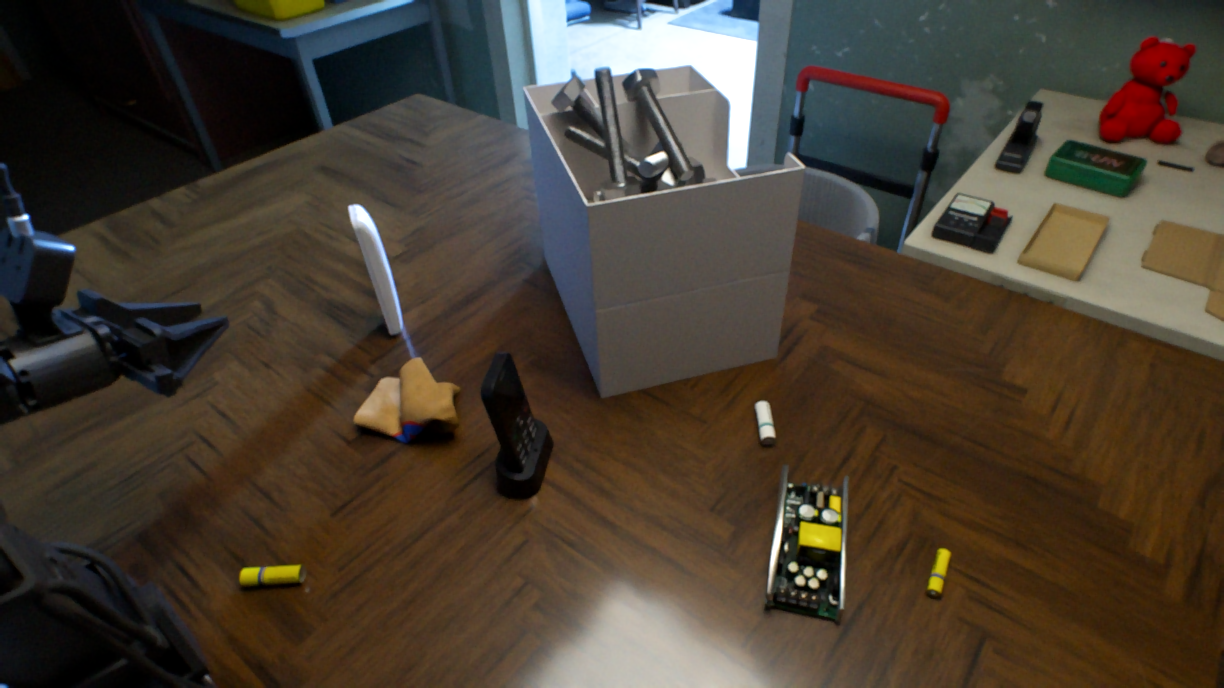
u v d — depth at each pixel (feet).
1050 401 2.390
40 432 2.409
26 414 1.645
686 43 12.999
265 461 2.283
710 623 1.827
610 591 1.903
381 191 3.639
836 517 1.968
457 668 1.757
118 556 2.029
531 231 3.303
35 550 1.085
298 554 2.017
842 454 2.240
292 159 3.952
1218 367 2.495
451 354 2.655
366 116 4.382
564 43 8.750
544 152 2.464
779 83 5.717
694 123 2.619
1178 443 2.239
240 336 2.772
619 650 1.780
